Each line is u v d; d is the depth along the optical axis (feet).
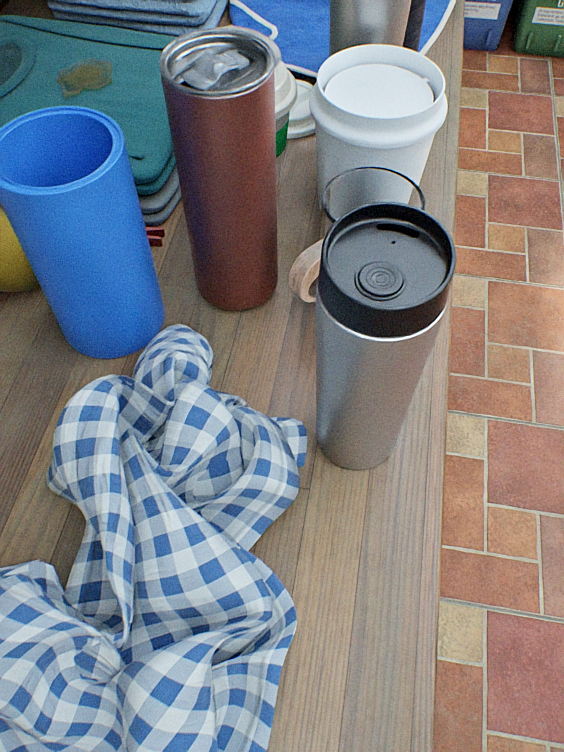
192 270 1.961
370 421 1.362
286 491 1.406
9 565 1.469
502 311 5.694
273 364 1.768
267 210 1.603
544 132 7.067
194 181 1.492
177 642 1.191
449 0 2.799
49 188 1.310
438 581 1.443
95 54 2.296
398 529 1.508
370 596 1.424
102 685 1.228
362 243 1.144
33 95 2.167
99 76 2.190
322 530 1.508
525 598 4.336
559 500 4.718
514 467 4.866
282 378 1.742
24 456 1.620
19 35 2.371
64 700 1.238
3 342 1.817
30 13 2.791
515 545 4.536
